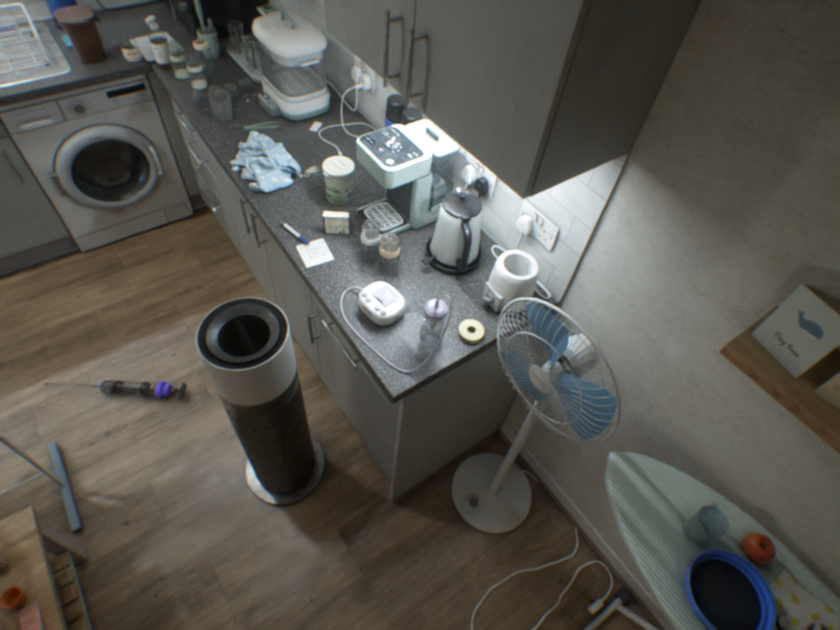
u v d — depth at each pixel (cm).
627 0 80.9
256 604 183.2
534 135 94.7
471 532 203.4
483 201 170.5
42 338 242.9
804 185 91.7
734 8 89.3
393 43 119.3
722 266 111.1
